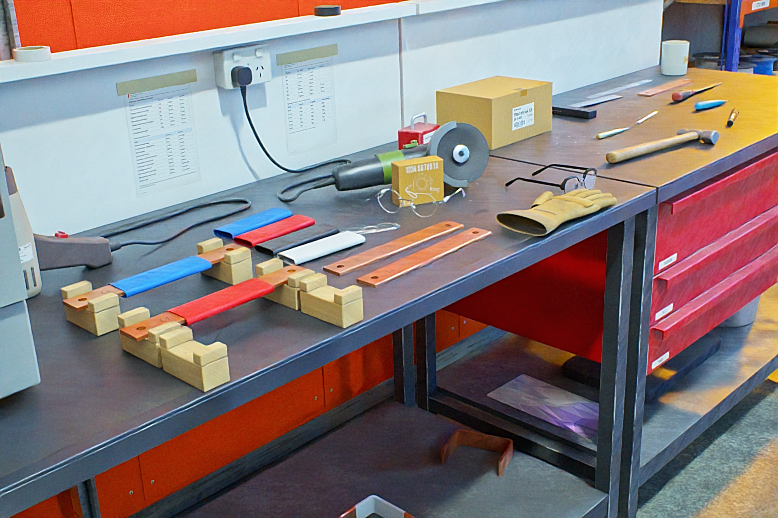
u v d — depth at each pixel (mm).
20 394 1180
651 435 2340
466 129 1921
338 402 2775
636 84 2874
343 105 2170
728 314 2390
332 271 1518
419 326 2532
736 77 2927
